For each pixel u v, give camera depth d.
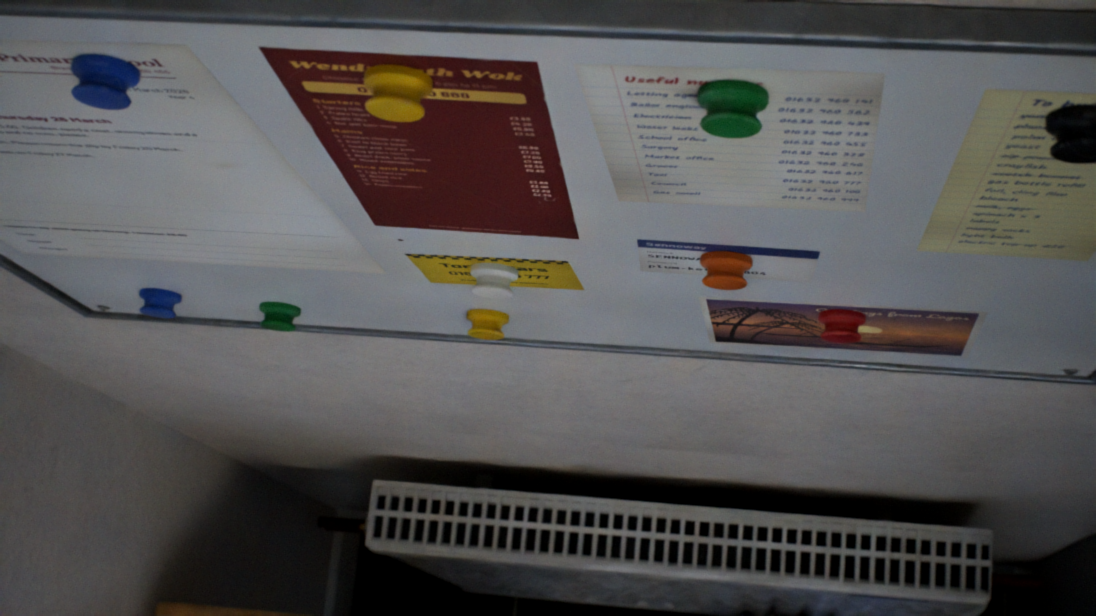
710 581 1.504
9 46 0.567
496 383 1.157
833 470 1.403
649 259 0.757
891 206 0.646
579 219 0.705
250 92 0.589
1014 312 0.788
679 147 0.601
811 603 1.724
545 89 0.557
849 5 0.488
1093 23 0.476
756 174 0.623
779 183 0.631
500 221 0.720
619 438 1.346
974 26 0.481
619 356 1.025
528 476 1.641
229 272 0.865
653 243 0.730
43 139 0.668
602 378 1.101
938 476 1.379
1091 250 0.676
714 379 1.067
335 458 1.650
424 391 1.217
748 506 1.705
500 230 0.734
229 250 0.818
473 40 0.521
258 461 1.736
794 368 1.009
